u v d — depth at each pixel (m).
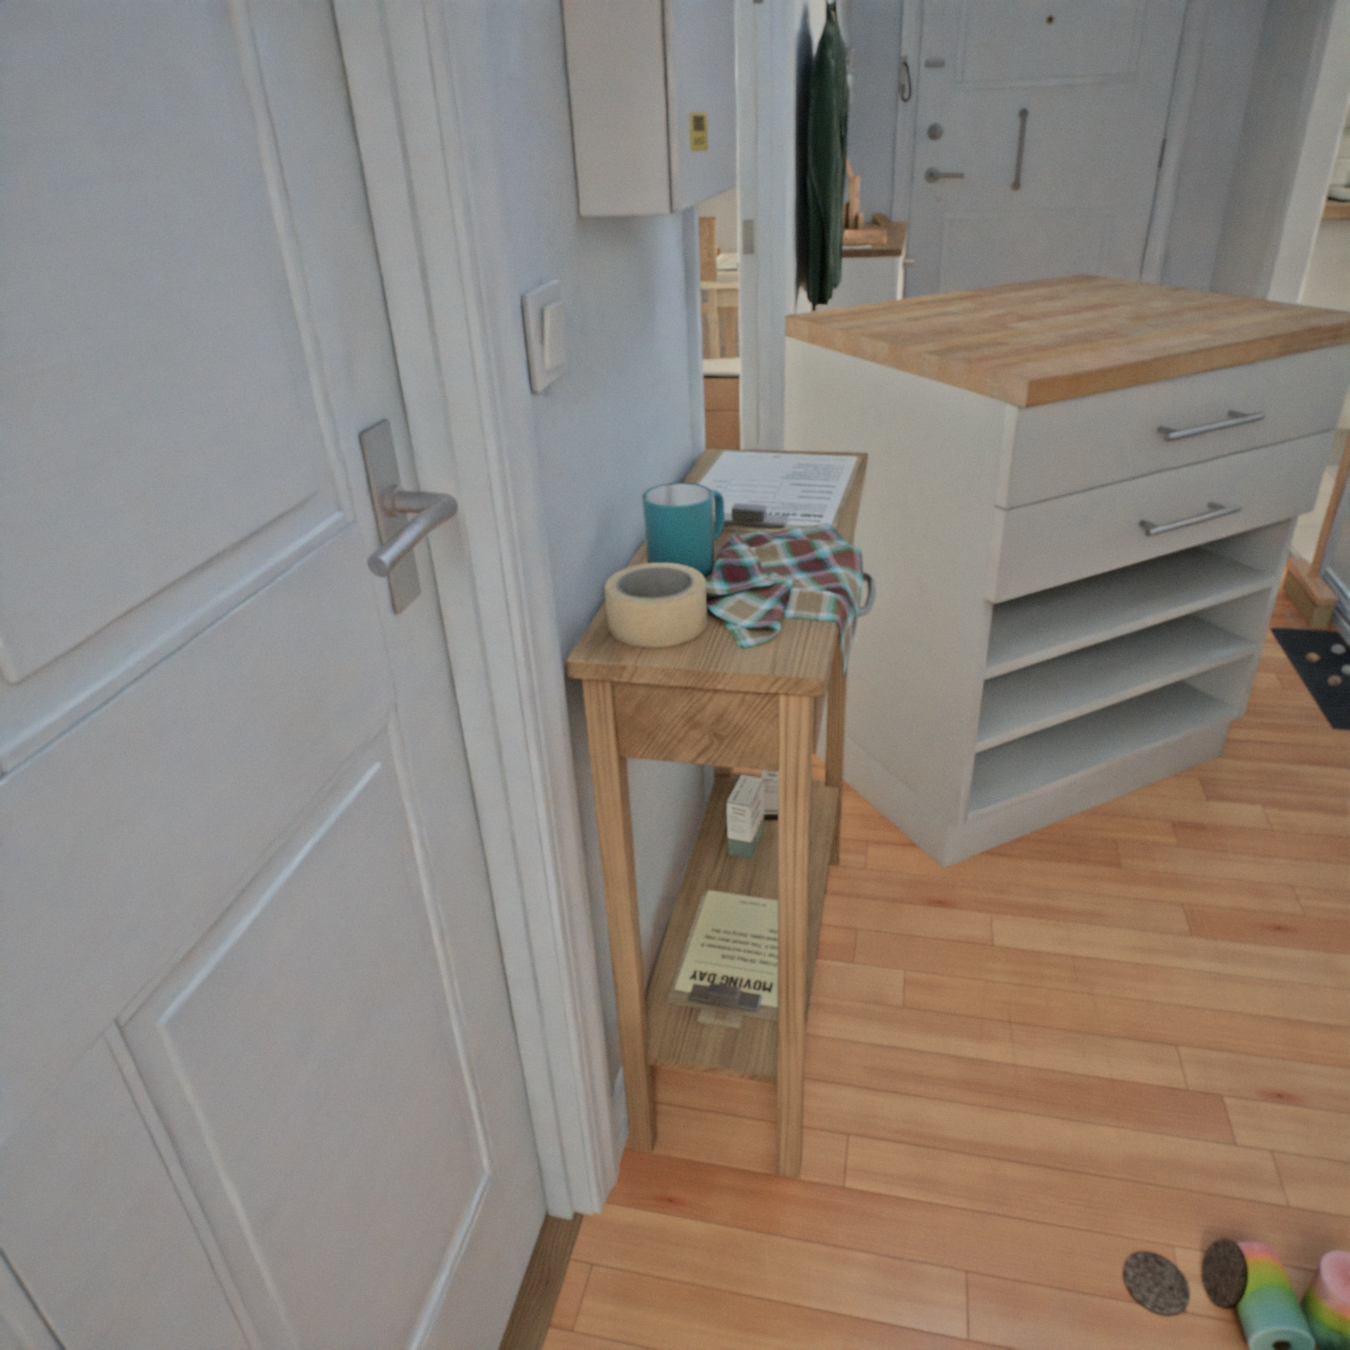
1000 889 1.841
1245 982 1.626
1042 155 4.019
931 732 1.818
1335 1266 1.135
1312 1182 1.326
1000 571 1.550
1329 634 2.621
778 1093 1.288
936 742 1.812
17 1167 0.489
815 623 1.056
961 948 1.718
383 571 0.684
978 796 1.865
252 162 0.618
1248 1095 1.444
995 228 4.182
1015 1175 1.353
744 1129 1.432
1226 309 1.774
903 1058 1.526
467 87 0.721
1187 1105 1.435
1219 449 1.660
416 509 0.779
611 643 1.036
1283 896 1.794
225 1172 0.654
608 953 1.315
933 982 1.654
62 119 0.475
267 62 0.614
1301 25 3.276
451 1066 1.009
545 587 0.933
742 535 1.262
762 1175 1.369
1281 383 1.659
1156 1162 1.361
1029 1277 1.236
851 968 1.689
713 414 2.894
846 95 2.826
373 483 0.761
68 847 0.506
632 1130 1.392
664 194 0.976
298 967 0.720
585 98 0.950
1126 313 1.781
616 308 1.152
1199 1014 1.574
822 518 1.309
